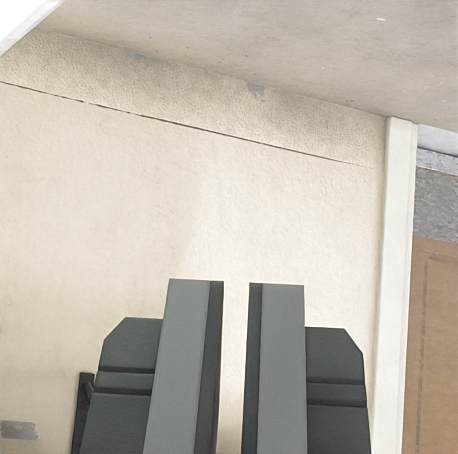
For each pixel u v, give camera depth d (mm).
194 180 2582
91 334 2429
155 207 2533
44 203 2432
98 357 2427
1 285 2367
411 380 2867
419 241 2942
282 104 2705
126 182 2515
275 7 2295
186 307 155
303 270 2659
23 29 401
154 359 153
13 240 2392
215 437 158
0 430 2320
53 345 2392
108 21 2425
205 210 2581
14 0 371
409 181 2812
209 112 2624
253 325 152
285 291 159
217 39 2465
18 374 2353
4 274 2373
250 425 136
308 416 144
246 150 2647
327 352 155
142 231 2512
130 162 2526
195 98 2615
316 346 156
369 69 2549
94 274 2452
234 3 2293
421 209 2958
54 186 2447
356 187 2752
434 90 2632
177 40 2488
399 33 2360
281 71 2603
